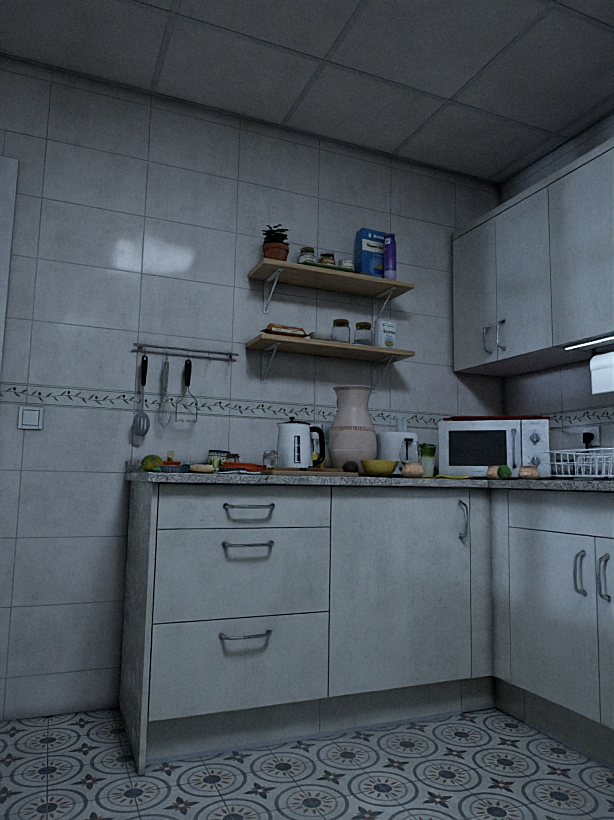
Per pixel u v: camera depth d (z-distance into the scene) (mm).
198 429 2545
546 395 2927
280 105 2673
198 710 1872
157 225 2563
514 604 2234
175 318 2553
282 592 2017
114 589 2350
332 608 2082
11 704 2173
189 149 2653
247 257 2710
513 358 2723
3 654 2179
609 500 1883
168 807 1618
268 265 2530
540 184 2592
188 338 2567
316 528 2089
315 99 2626
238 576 1964
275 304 2741
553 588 2067
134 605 2081
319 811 1614
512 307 2709
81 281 2417
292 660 2007
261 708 2015
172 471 1932
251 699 1940
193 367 2563
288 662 2001
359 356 2786
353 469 2316
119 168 2523
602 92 2536
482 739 2088
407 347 3000
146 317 2505
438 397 3043
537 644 2117
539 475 2441
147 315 2508
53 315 2363
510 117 2726
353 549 2136
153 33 2250
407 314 3020
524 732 2154
